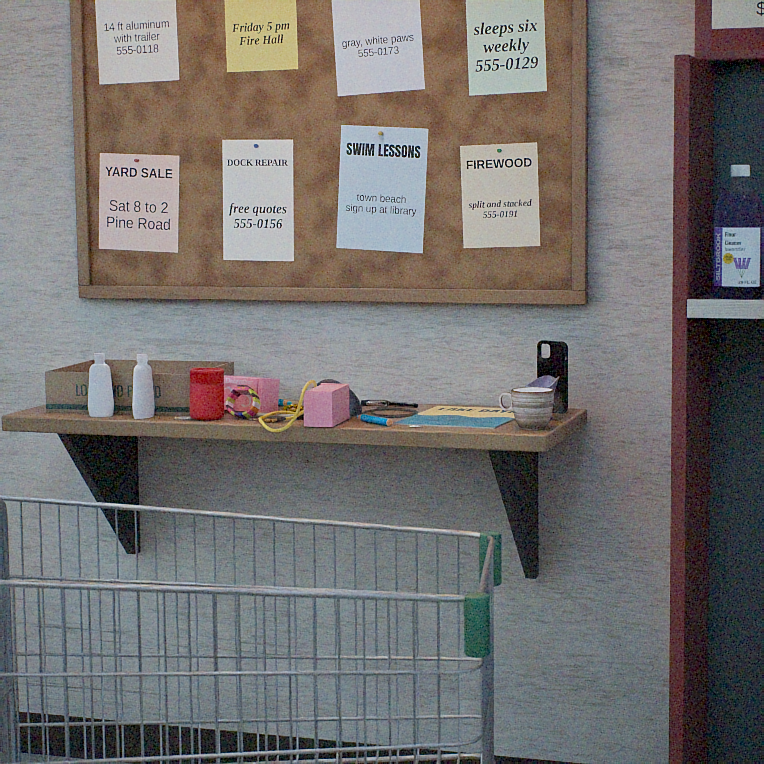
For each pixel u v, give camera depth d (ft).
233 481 13.706
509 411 12.586
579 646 13.014
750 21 11.803
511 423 12.068
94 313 13.903
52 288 13.989
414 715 7.216
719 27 11.868
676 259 11.284
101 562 14.136
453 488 13.169
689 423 11.506
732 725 12.655
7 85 13.905
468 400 13.056
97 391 12.589
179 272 13.571
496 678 13.238
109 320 13.870
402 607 13.401
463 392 13.061
